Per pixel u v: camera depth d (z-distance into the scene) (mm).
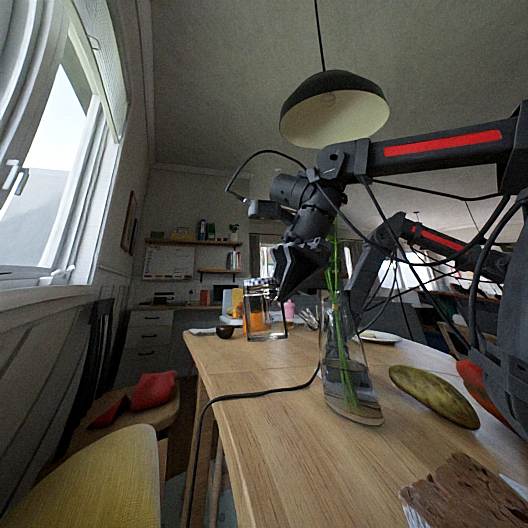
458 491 423
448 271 7802
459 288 5474
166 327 2688
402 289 5614
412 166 409
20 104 749
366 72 2222
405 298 5548
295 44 1969
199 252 3564
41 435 1388
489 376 335
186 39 1934
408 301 5498
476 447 551
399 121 2873
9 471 1225
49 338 996
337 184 454
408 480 432
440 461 484
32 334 837
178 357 3064
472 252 696
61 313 1030
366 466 427
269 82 2330
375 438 478
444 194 399
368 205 5822
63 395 1444
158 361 2573
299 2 1689
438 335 4020
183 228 3625
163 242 3411
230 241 3505
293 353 859
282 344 986
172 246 3485
